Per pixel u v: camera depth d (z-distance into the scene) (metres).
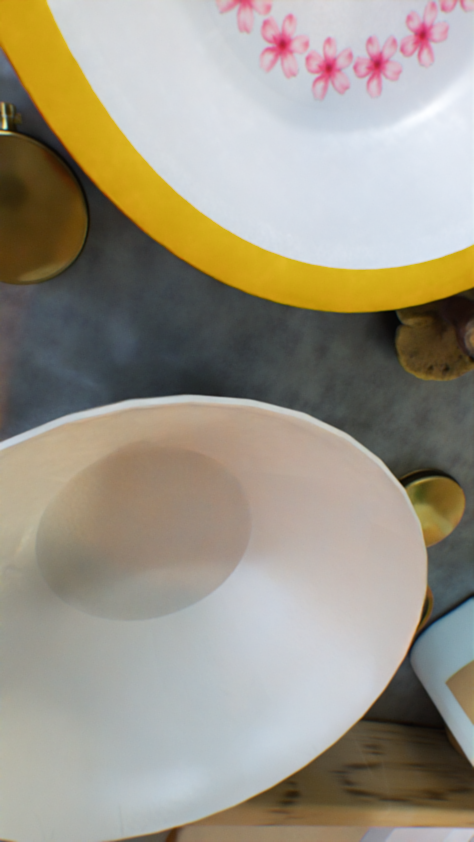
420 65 0.191
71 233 0.182
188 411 0.181
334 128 0.192
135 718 0.255
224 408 0.176
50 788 0.231
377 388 0.253
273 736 0.254
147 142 0.147
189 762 0.253
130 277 0.203
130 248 0.199
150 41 0.154
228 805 0.245
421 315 0.226
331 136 0.192
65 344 0.208
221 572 0.272
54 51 0.130
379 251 0.178
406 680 0.358
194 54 0.169
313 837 0.594
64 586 0.252
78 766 0.240
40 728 0.236
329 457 0.200
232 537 0.265
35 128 0.176
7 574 0.226
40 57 0.129
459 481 0.293
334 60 0.184
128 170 0.144
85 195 0.181
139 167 0.145
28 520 0.224
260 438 0.204
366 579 0.236
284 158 0.182
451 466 0.287
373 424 0.262
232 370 0.230
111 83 0.140
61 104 0.133
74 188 0.177
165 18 0.160
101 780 0.241
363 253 0.177
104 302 0.205
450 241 0.182
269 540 0.260
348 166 0.189
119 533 0.247
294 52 0.180
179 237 0.154
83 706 0.248
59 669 0.246
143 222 0.150
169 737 0.255
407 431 0.269
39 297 0.198
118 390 0.221
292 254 0.168
